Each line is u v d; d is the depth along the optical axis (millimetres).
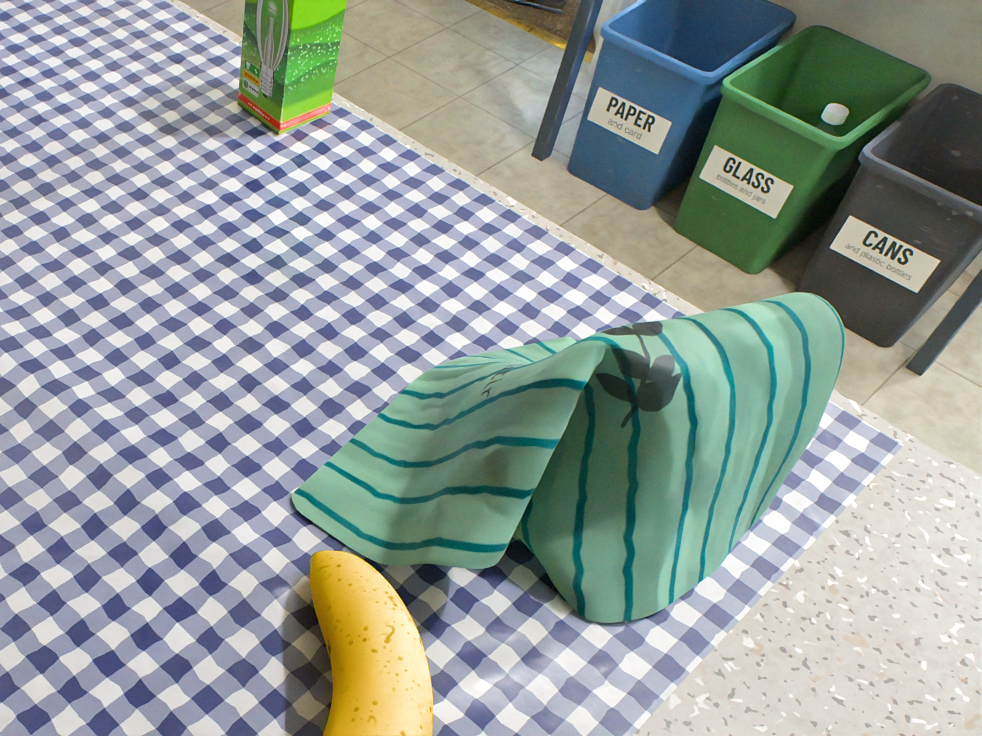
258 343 483
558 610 401
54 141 574
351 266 519
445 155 2133
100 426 445
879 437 461
